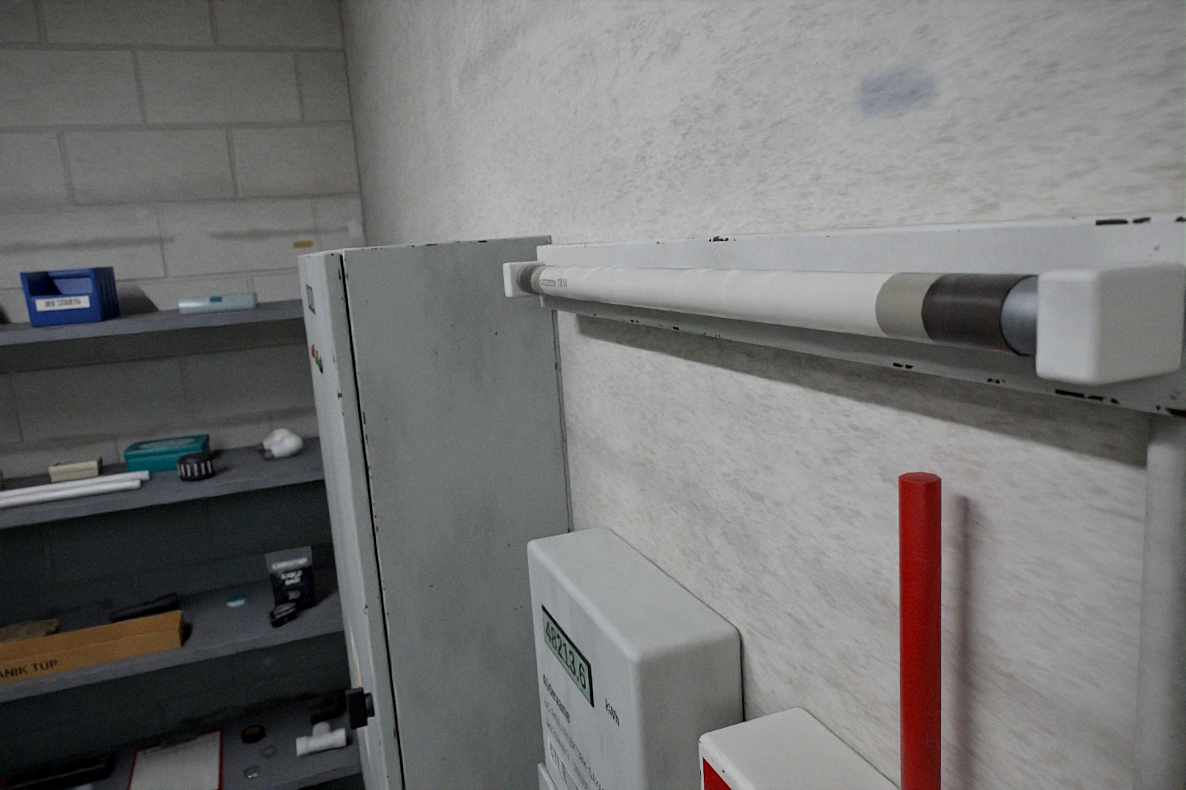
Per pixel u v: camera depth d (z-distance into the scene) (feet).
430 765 3.059
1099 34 0.983
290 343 8.162
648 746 1.937
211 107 7.645
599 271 2.007
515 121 3.173
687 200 1.979
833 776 1.533
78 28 7.215
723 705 1.993
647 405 2.348
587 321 2.714
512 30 3.068
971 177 1.186
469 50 3.675
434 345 2.856
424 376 2.859
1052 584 1.143
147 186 7.554
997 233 1.012
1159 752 0.958
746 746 1.639
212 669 8.319
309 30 7.835
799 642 1.762
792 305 1.249
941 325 0.976
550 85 2.762
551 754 2.686
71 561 7.756
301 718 8.260
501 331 2.930
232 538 8.216
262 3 7.671
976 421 1.233
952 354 1.104
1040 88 1.065
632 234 2.298
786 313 1.272
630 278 1.813
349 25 7.425
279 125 7.867
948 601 1.334
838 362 1.520
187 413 7.928
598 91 2.394
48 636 6.934
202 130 7.644
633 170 2.240
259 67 7.734
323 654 8.676
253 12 7.656
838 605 1.614
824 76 1.457
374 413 2.818
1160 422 0.903
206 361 7.918
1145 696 0.962
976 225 1.043
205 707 8.345
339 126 8.042
